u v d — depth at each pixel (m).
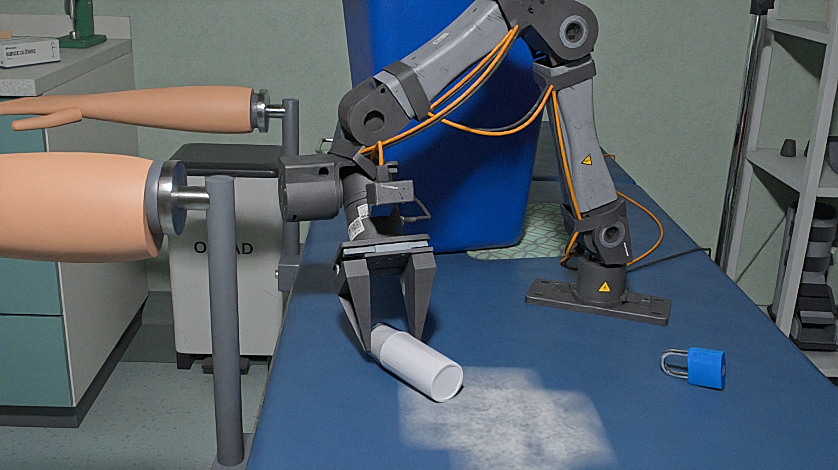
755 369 1.015
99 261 0.817
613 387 0.962
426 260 0.965
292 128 1.429
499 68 1.233
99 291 2.148
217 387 0.879
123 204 0.778
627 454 0.836
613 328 1.109
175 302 2.299
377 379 0.959
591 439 0.859
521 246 1.382
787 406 0.934
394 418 0.883
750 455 0.841
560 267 1.309
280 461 0.803
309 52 2.394
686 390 0.961
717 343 1.078
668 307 1.154
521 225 1.353
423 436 0.853
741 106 2.169
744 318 1.154
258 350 2.350
